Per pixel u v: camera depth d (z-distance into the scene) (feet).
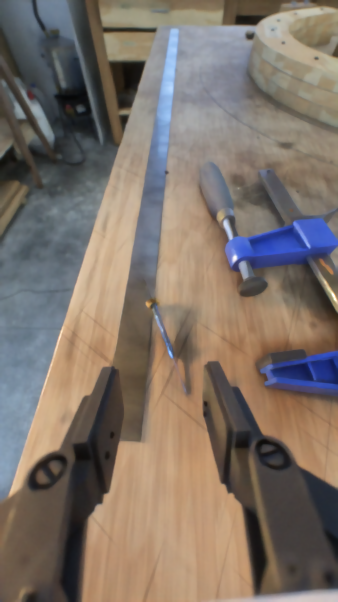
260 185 0.924
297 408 0.493
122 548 0.382
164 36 2.232
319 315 0.612
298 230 0.662
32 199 5.425
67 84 5.914
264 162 1.016
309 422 0.479
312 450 0.453
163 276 0.682
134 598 0.353
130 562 0.373
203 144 1.104
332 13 1.913
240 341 0.573
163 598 0.353
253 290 0.605
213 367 0.307
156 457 0.447
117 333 0.585
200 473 0.434
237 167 0.995
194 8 4.466
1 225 4.677
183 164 1.009
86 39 5.428
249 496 0.205
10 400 3.103
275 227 0.793
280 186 0.817
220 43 2.094
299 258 0.662
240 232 0.781
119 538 0.388
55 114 7.652
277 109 1.320
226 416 0.231
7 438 2.871
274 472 0.180
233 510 0.407
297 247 0.658
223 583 0.361
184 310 0.621
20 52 6.379
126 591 0.357
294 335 0.581
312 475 0.193
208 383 0.298
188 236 0.771
